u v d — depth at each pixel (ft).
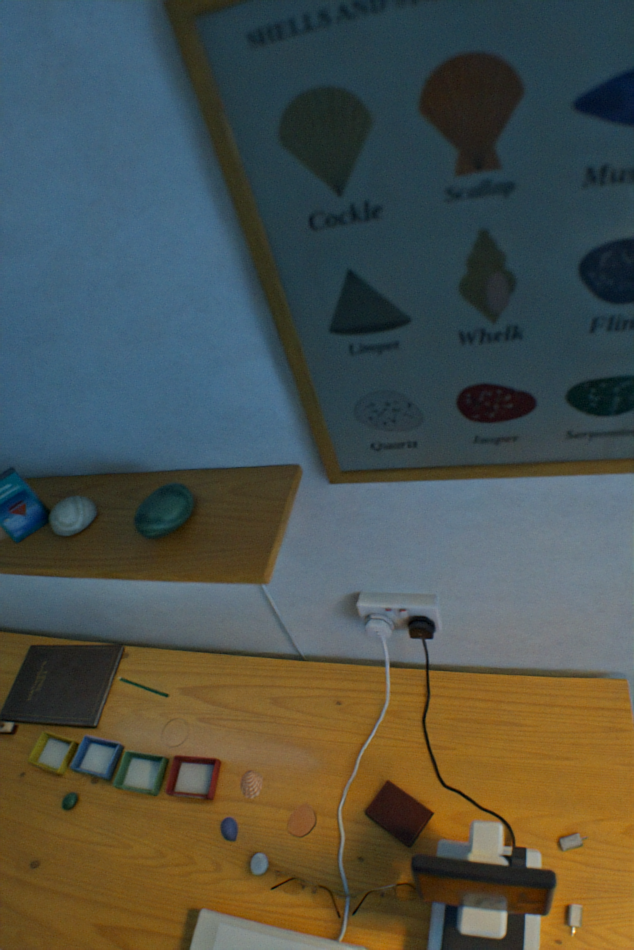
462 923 2.026
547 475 2.239
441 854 2.809
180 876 3.141
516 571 2.840
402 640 3.631
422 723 3.464
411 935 2.638
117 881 3.194
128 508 2.684
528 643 3.339
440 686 3.608
